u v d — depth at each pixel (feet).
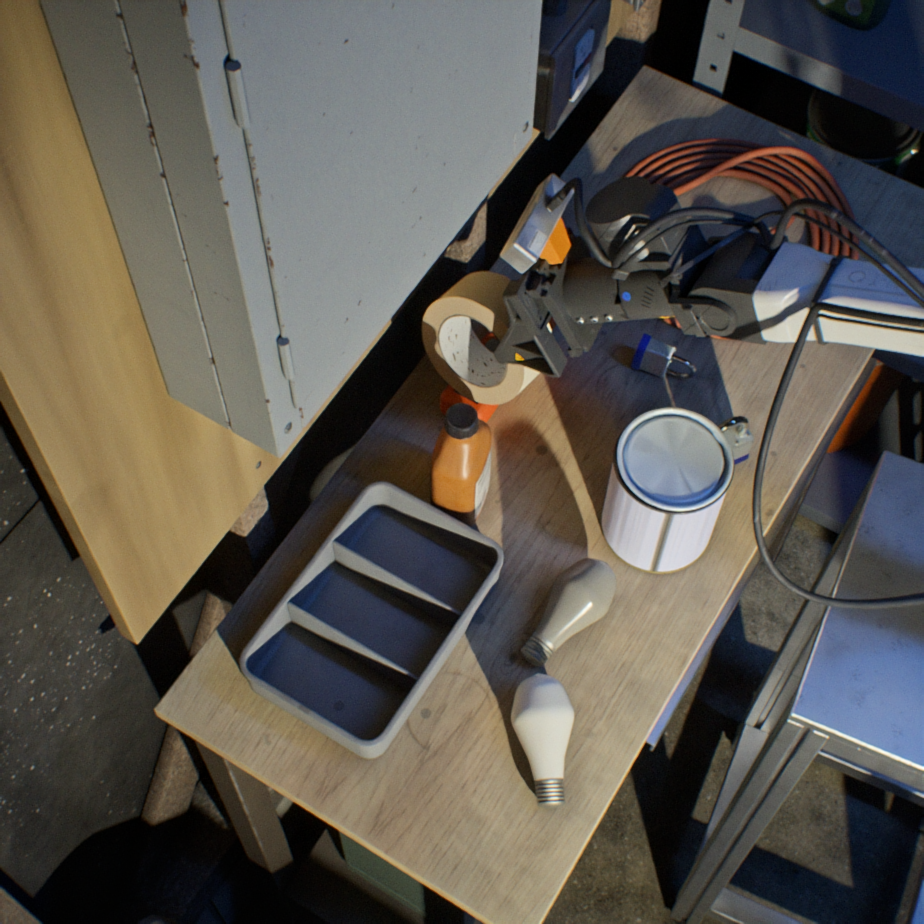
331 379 3.471
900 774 4.446
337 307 3.248
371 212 3.163
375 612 4.549
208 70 2.361
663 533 4.396
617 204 3.827
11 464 3.721
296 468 5.488
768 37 5.355
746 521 4.737
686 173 5.441
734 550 4.685
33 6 2.440
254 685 4.343
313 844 7.033
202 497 3.973
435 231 3.564
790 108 6.942
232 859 6.288
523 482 4.794
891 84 5.250
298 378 3.247
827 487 7.643
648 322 5.113
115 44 2.409
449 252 5.191
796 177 5.414
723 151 5.470
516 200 6.294
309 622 4.430
